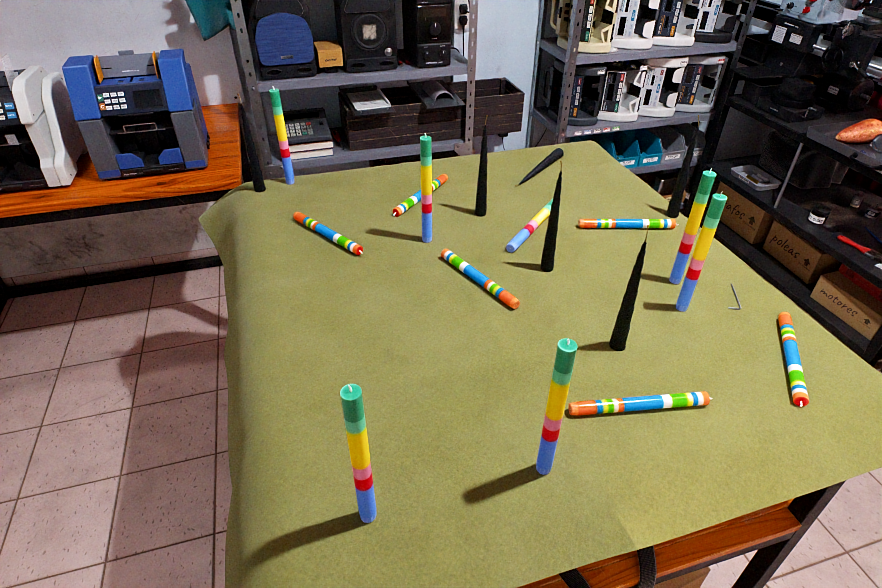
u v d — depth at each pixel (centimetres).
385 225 135.7
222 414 205.8
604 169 160.7
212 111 233.0
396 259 124.4
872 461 86.0
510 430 87.9
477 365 98.6
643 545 75.8
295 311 109.4
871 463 85.8
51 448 193.5
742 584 136.9
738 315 110.2
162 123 182.9
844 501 180.2
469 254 126.0
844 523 174.3
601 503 78.3
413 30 220.3
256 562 71.9
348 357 100.1
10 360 226.5
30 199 173.4
